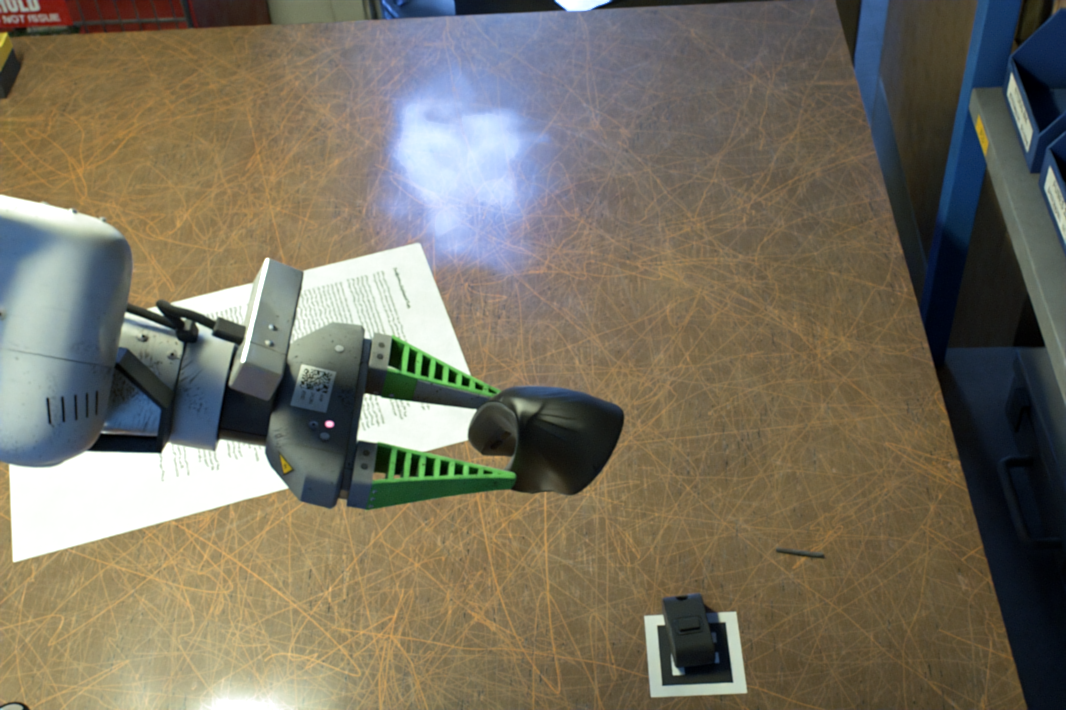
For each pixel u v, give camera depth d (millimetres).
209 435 833
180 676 1124
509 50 1741
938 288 1680
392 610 1157
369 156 1603
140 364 805
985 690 1073
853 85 1646
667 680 1095
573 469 831
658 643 1119
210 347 833
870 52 3191
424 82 1702
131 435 832
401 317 1407
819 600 1140
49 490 1272
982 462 1661
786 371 1324
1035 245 1293
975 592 1136
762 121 1606
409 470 839
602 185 1540
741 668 1099
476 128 1629
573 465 830
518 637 1131
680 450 1262
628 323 1383
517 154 1589
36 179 1609
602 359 1349
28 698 1118
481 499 1235
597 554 1186
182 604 1174
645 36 1746
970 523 1186
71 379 743
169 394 811
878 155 2775
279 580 1186
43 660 1143
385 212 1529
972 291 2038
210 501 1251
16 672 1136
